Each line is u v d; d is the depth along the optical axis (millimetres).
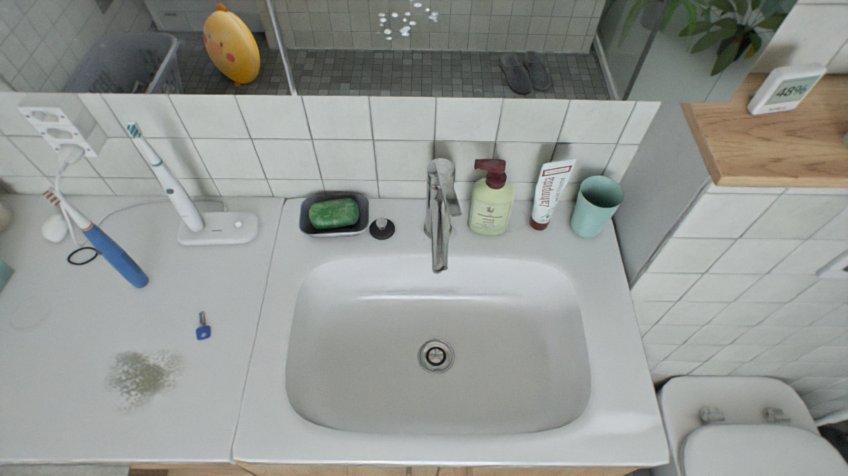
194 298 803
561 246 870
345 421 812
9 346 754
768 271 783
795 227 677
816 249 724
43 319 779
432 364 880
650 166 765
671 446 1111
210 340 763
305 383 808
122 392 717
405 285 922
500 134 788
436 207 774
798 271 778
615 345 768
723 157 596
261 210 905
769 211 647
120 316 783
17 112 754
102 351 751
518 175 871
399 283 918
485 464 672
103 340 761
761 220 664
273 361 746
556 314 884
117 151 824
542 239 877
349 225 867
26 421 693
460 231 884
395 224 891
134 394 715
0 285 802
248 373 736
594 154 825
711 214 654
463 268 884
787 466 1043
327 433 690
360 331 910
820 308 889
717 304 878
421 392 852
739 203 634
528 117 758
